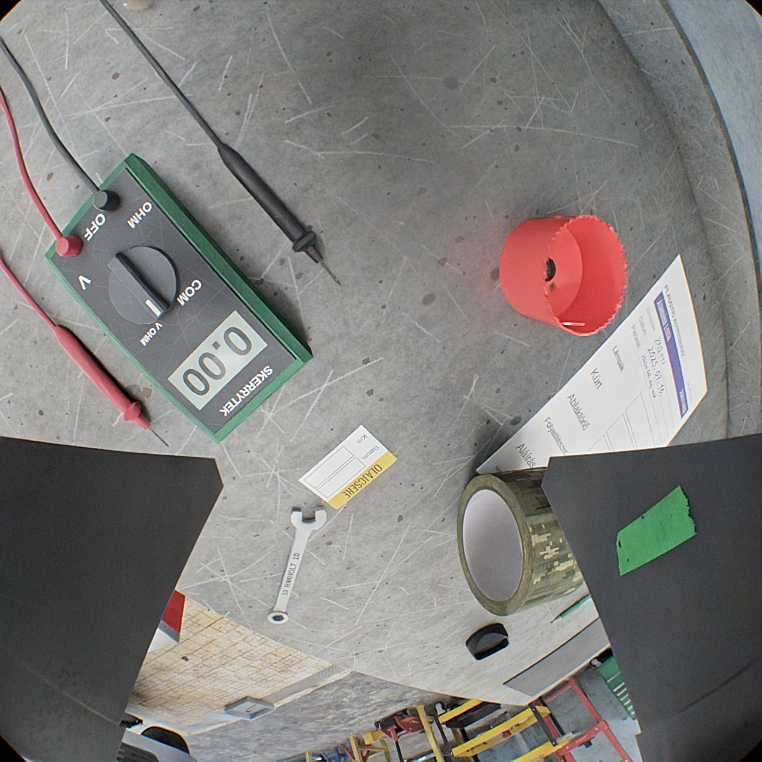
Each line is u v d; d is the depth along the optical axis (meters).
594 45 0.194
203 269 0.163
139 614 0.053
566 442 0.311
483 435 0.282
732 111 0.169
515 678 0.502
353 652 0.345
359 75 0.176
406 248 0.220
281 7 0.146
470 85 0.192
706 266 0.301
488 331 0.253
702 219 0.276
